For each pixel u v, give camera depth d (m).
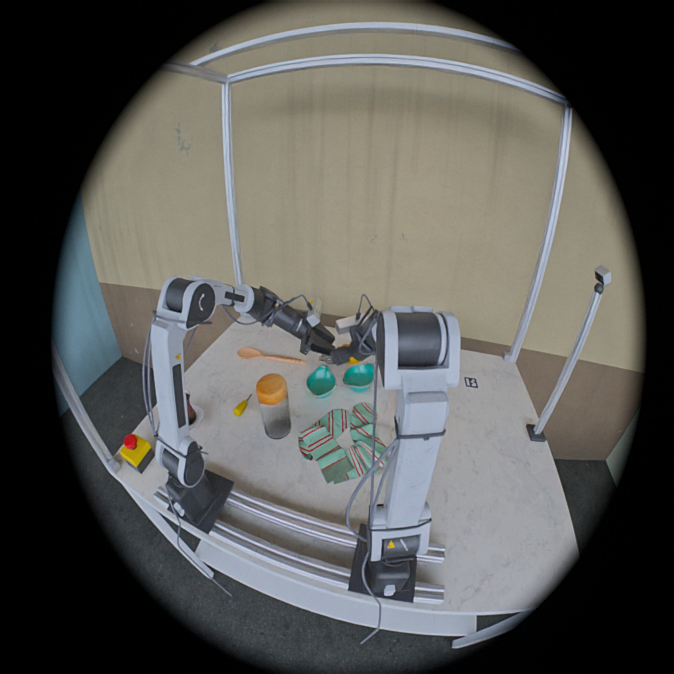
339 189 1.179
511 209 1.025
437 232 1.165
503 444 0.695
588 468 1.477
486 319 1.291
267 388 0.635
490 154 0.947
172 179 1.319
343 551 0.480
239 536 0.459
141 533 1.084
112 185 1.417
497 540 0.477
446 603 0.386
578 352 0.556
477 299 1.258
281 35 0.521
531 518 0.505
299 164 1.161
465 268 1.206
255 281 1.515
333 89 0.970
